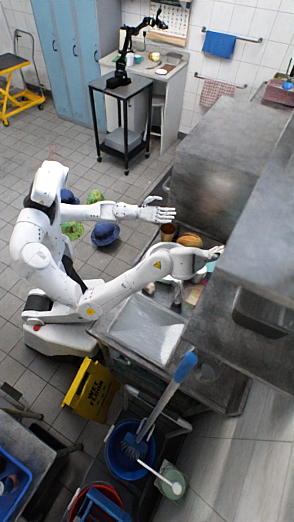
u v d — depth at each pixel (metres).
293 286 0.358
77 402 1.347
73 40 2.912
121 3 2.820
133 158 3.373
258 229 0.415
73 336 1.689
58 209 1.040
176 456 1.596
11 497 0.962
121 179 3.138
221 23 2.527
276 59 2.516
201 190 1.346
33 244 0.828
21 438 1.067
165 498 1.375
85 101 3.426
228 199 1.303
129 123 3.271
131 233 2.672
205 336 0.643
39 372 1.919
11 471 1.003
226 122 1.372
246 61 2.643
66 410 1.787
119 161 3.333
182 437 1.703
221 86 2.840
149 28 2.847
